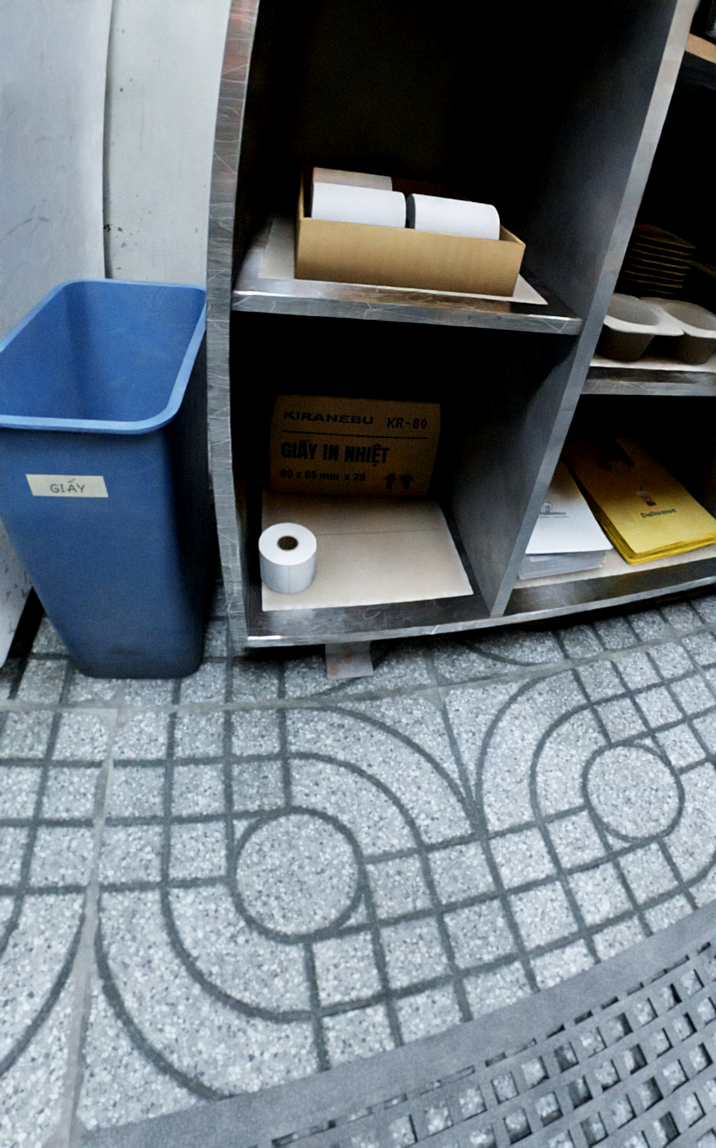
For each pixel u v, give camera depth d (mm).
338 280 420
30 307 526
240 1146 192
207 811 421
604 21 457
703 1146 229
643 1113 249
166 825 394
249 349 592
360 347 825
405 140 809
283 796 462
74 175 612
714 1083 272
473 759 558
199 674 558
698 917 412
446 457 822
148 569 446
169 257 884
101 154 701
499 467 631
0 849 310
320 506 731
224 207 325
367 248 417
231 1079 230
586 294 473
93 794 391
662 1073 277
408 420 735
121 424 368
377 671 639
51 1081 190
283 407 675
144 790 416
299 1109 222
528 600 670
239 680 570
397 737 563
